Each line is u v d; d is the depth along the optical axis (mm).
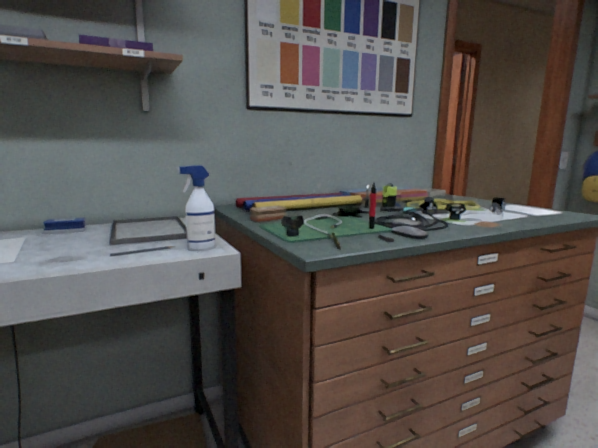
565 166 2652
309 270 849
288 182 1748
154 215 1516
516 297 1238
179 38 1433
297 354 956
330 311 913
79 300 884
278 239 1029
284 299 1001
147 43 1203
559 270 1319
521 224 1242
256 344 1246
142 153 1453
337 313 924
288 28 1597
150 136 1454
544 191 2653
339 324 933
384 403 1059
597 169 2437
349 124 1831
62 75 1297
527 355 1333
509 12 3810
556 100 2534
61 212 1373
